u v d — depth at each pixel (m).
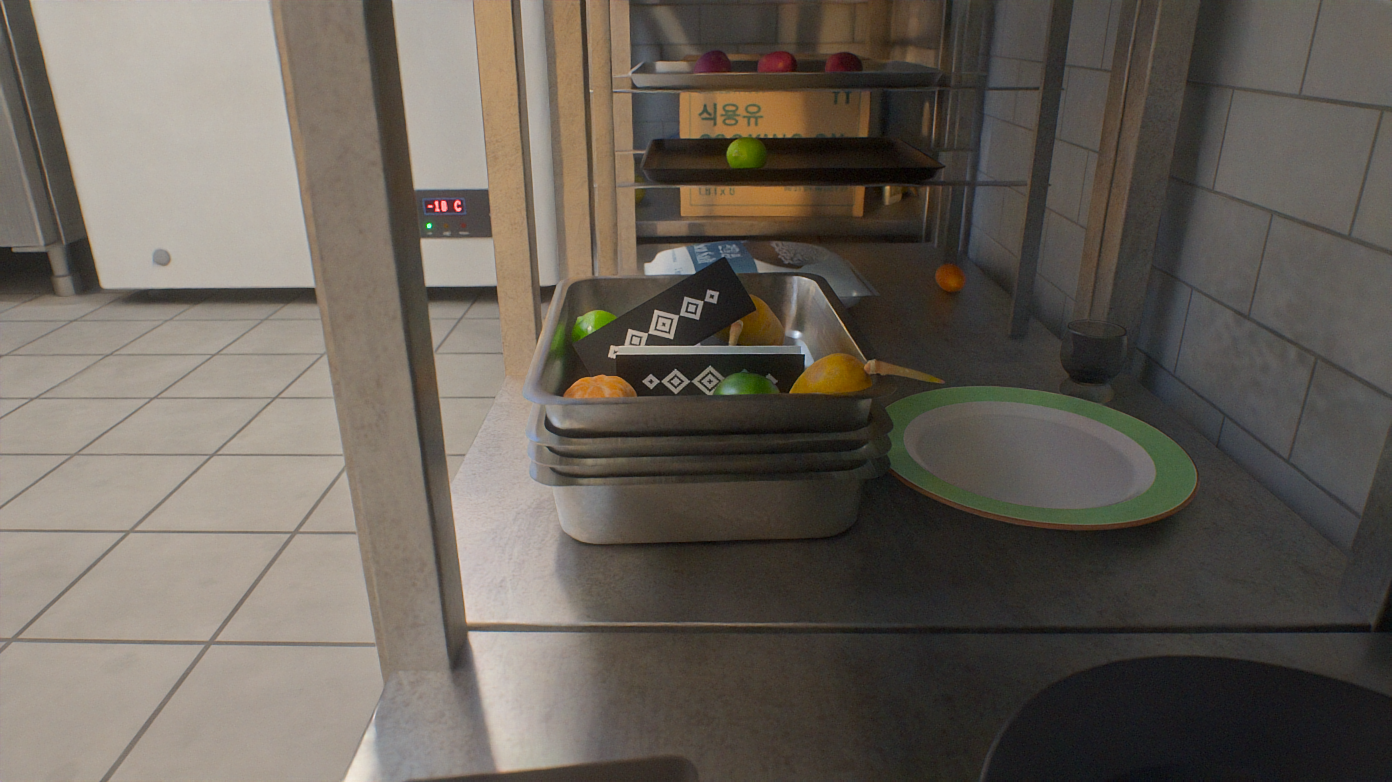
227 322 1.781
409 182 0.450
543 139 1.728
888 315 1.290
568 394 0.695
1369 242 0.667
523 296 0.961
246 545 1.018
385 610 0.513
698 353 0.721
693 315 0.768
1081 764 0.438
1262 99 0.794
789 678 0.520
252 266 1.831
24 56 1.755
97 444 1.267
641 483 0.629
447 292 1.960
